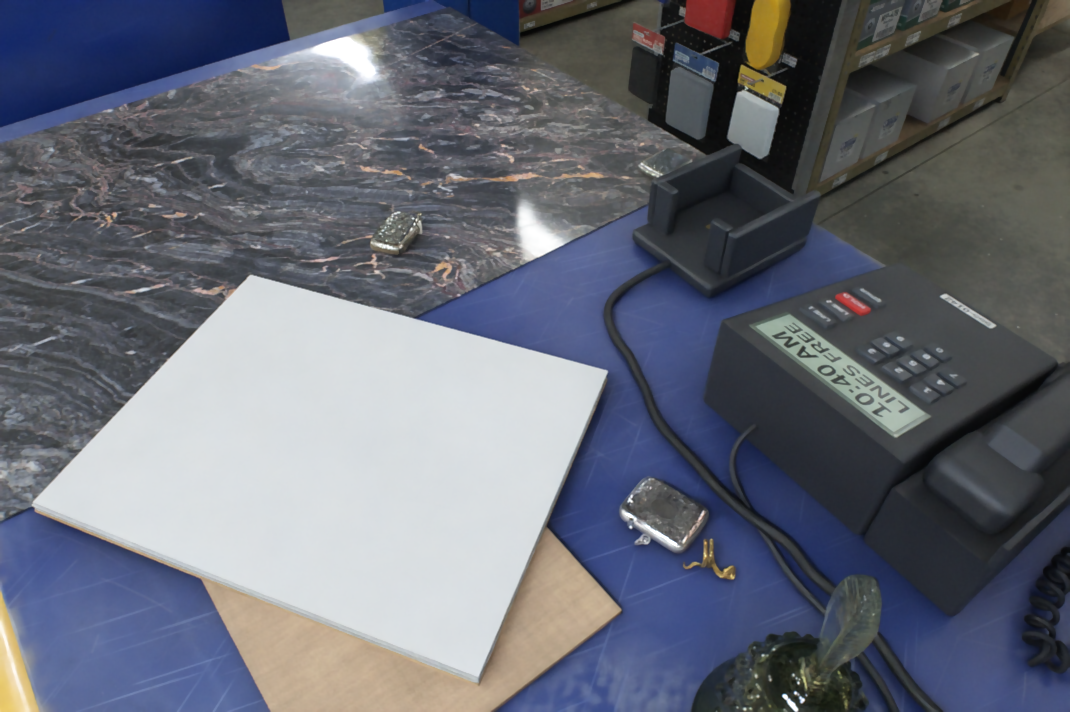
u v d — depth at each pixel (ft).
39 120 2.528
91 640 1.307
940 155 8.592
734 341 1.505
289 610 1.320
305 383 1.658
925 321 1.681
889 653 1.280
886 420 1.352
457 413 1.602
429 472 1.499
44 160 2.349
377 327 1.779
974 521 1.255
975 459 1.278
